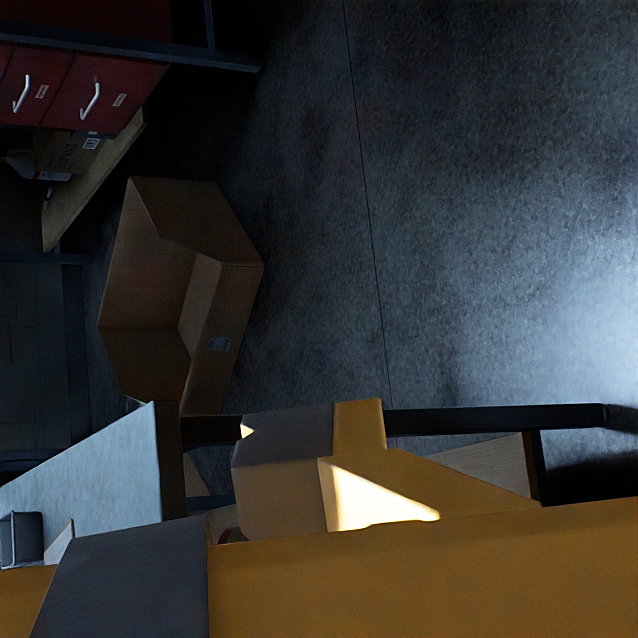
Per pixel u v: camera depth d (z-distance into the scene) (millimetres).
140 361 3600
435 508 80
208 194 3418
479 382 2214
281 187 3072
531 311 2066
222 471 3454
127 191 3390
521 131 2096
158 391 3496
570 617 50
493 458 1842
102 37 2948
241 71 3336
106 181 4654
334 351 2780
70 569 60
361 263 2656
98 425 4742
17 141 4891
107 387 4621
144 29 3068
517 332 2104
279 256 3081
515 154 2113
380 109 2579
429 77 2389
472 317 2238
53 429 4755
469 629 50
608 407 1875
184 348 3735
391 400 2530
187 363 3668
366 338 2632
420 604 53
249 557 61
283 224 3058
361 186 2659
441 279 2341
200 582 54
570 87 1969
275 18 3115
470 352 2243
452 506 80
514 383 2111
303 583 56
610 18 1877
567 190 1975
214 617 54
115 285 3596
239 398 3334
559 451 1990
